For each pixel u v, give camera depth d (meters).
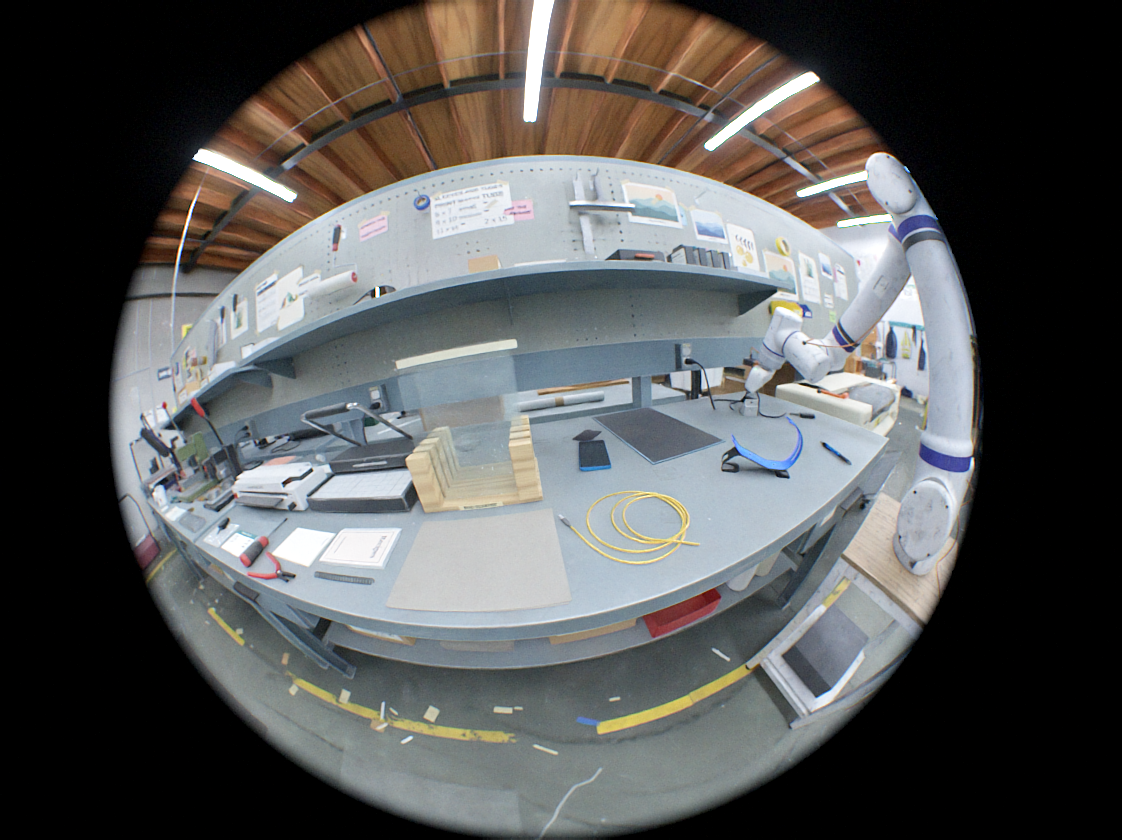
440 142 2.118
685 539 0.317
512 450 0.439
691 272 0.583
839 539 0.733
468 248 0.754
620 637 0.622
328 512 0.454
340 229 0.611
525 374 0.898
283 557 0.277
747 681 0.374
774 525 0.277
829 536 0.493
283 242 0.589
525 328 0.855
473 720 0.434
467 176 0.663
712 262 0.654
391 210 0.664
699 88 0.873
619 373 0.930
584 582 0.282
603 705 0.488
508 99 1.502
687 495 0.416
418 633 0.227
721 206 0.756
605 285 0.770
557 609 0.246
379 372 0.836
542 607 0.250
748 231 0.794
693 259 0.644
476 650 0.609
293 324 0.721
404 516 0.453
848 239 2.365
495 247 0.764
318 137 0.903
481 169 0.659
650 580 0.264
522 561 0.328
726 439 0.594
